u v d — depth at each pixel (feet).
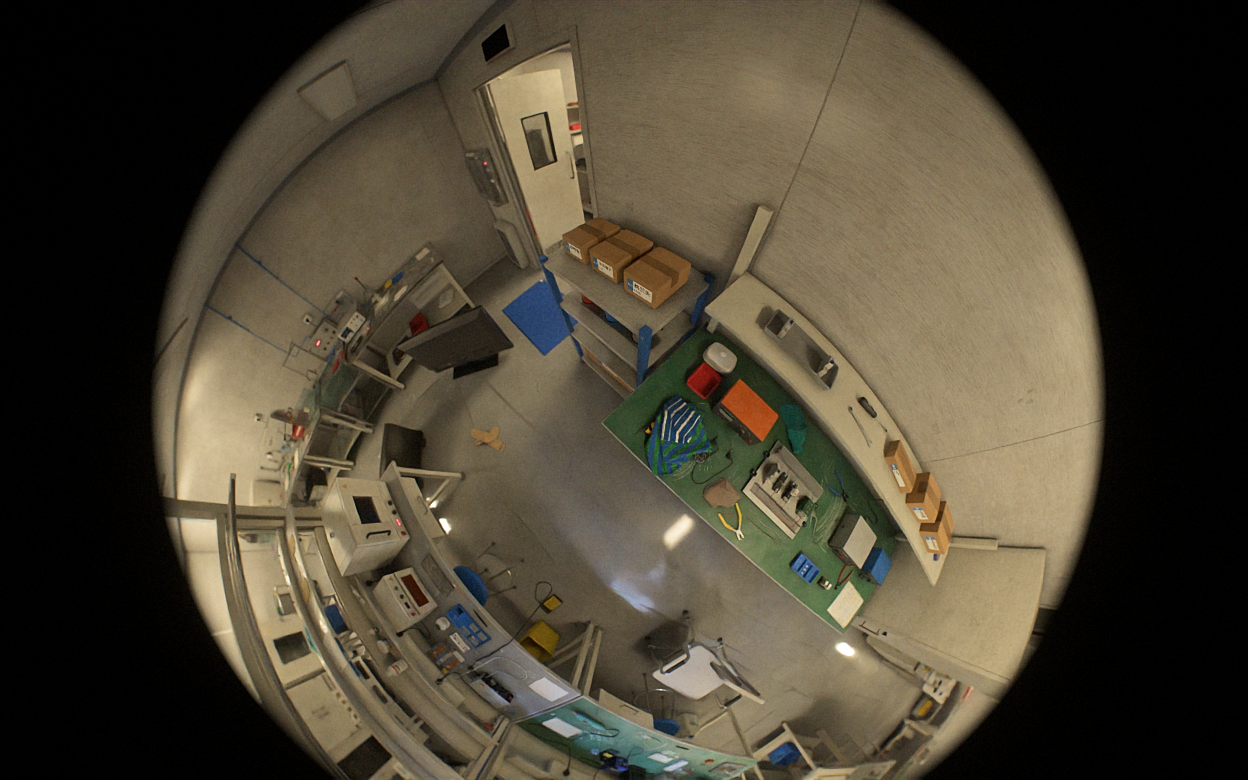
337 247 2.575
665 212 2.590
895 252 0.895
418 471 4.025
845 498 2.764
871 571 2.022
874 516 2.607
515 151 3.550
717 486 2.950
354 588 1.545
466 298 6.710
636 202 2.741
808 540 2.651
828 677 2.795
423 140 2.416
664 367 3.547
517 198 4.998
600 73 0.986
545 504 5.536
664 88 0.983
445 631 2.244
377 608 1.699
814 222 1.362
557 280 7.757
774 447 3.100
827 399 1.921
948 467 1.152
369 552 1.897
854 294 1.528
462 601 2.525
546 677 2.099
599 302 2.880
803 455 3.075
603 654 4.126
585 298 4.008
